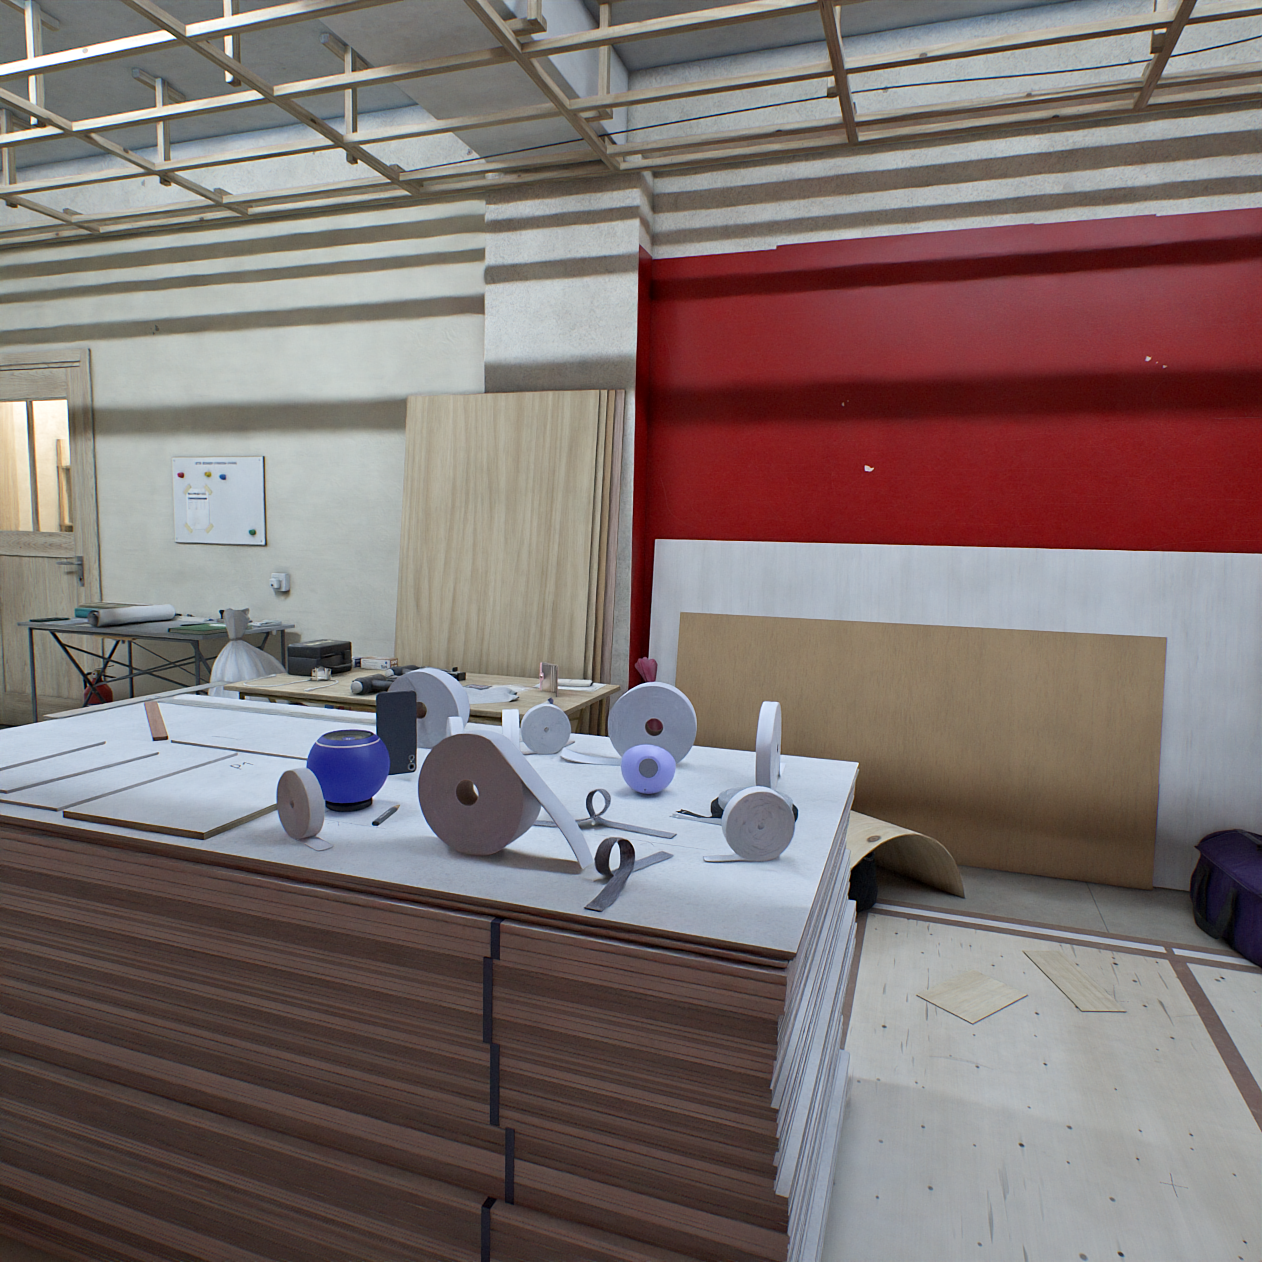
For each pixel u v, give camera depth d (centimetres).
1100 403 321.8
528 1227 113.5
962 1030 222.3
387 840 132.4
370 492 428.4
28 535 507.1
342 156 394.4
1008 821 331.9
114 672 495.8
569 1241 111.6
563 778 168.3
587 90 311.2
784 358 357.3
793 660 360.5
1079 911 296.8
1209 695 314.3
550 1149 113.5
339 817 142.5
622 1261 109.4
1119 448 321.3
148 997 133.2
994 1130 184.7
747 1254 105.5
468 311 401.4
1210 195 304.5
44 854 137.0
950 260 333.4
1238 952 268.8
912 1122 186.6
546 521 368.8
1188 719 316.4
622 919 107.0
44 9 316.0
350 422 428.1
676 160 339.2
